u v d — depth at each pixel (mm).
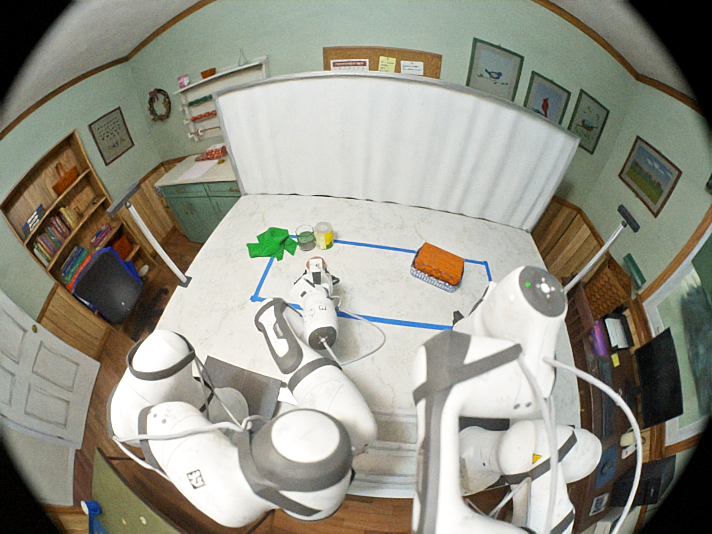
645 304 501
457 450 137
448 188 1040
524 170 818
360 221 1085
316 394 307
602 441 324
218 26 703
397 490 415
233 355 667
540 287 171
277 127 914
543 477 129
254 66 1008
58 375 552
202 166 1436
